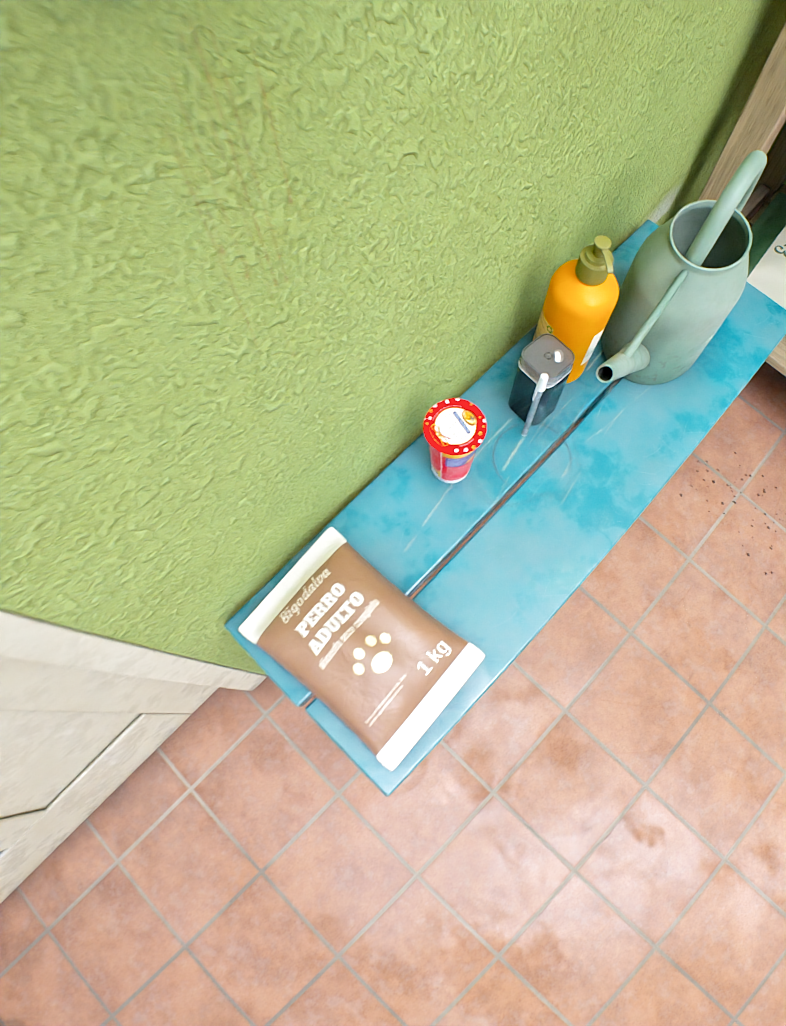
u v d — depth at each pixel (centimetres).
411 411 72.1
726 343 78.8
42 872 99.6
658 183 82.8
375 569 68.6
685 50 56.9
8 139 19.5
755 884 93.2
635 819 98.4
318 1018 90.2
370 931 94.8
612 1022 87.4
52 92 19.5
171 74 22.5
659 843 96.8
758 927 90.7
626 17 44.2
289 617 64.9
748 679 105.0
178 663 70.6
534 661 108.6
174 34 21.3
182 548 52.2
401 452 79.9
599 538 70.6
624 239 89.7
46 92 19.3
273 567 73.1
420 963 92.6
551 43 39.8
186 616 63.0
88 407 32.4
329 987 91.9
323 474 65.1
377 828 100.4
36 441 31.0
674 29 51.7
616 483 72.8
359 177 36.0
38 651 44.9
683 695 104.9
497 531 71.6
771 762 99.8
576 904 94.4
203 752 106.1
